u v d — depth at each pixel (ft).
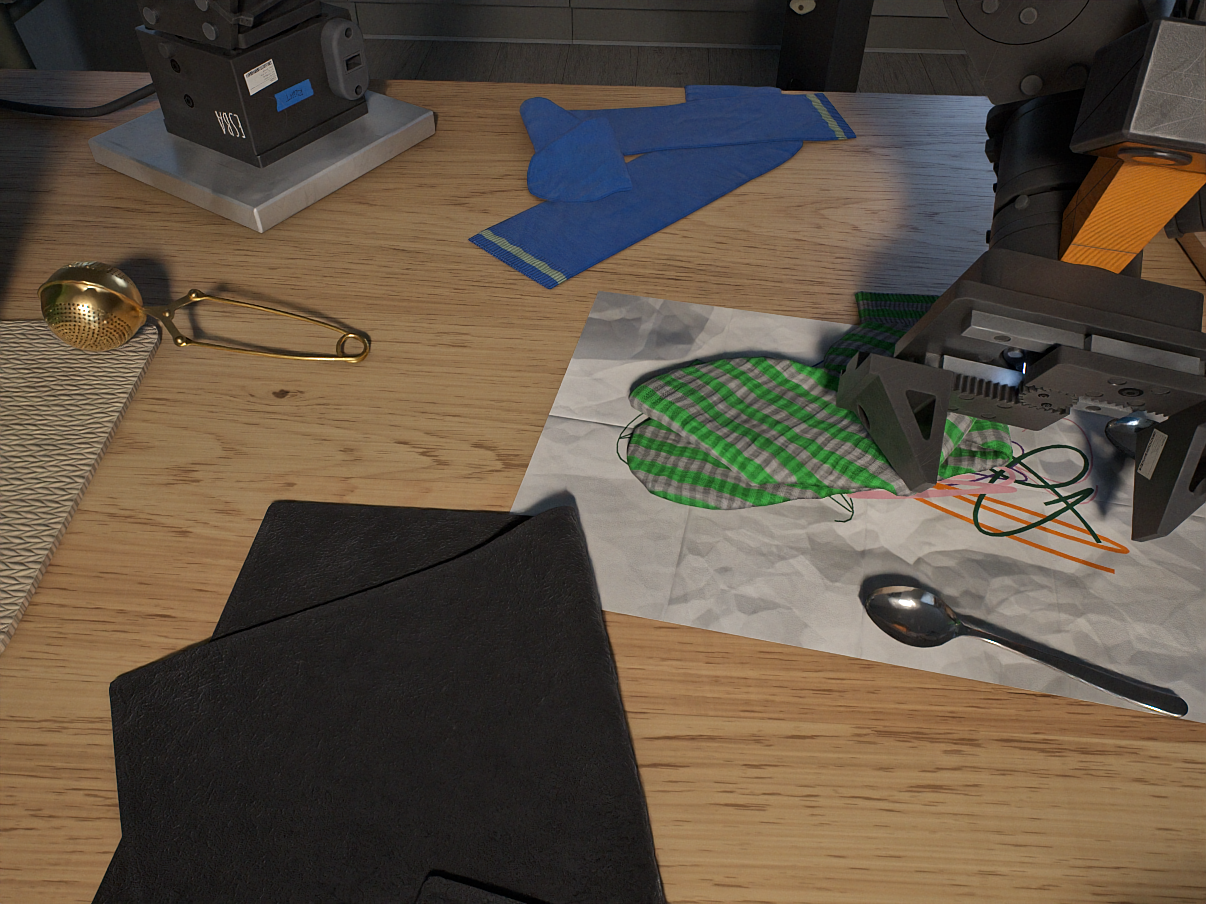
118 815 1.030
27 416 1.465
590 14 8.618
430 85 2.354
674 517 1.337
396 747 1.070
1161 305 1.161
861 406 1.279
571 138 2.051
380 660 1.152
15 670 1.159
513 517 1.325
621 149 2.101
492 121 2.215
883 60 8.578
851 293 1.726
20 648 1.181
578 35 8.754
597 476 1.394
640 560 1.282
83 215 1.913
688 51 8.713
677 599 1.236
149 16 1.841
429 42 8.849
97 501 1.358
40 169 2.047
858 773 1.066
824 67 5.095
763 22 8.574
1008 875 0.986
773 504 1.345
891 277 1.763
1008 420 1.330
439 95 2.314
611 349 1.607
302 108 1.971
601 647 1.141
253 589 1.237
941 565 1.277
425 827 1.005
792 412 1.425
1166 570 1.272
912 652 1.179
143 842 0.993
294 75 1.922
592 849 0.981
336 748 1.069
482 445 1.441
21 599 1.218
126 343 1.595
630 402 1.453
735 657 1.174
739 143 2.111
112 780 1.058
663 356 1.594
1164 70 0.856
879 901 0.967
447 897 0.947
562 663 1.136
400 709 1.104
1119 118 0.888
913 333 1.281
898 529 1.322
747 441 1.368
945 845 1.008
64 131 2.174
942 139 2.156
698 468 1.379
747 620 1.212
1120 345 1.142
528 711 1.101
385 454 1.427
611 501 1.359
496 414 1.491
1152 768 1.071
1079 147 0.988
